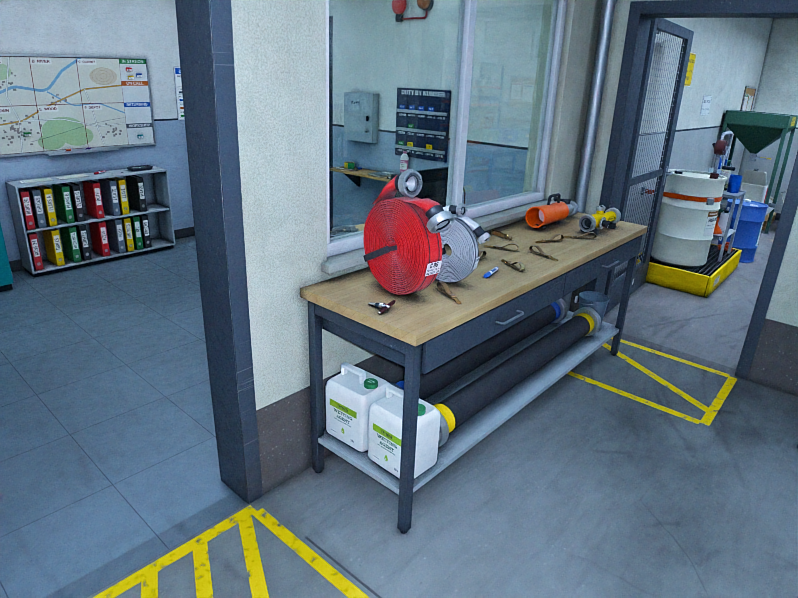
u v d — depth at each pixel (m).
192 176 1.885
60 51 4.481
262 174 1.884
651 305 4.503
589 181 3.703
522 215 3.250
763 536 2.165
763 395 3.210
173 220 5.675
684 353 3.700
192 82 1.740
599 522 2.229
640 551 2.088
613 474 2.513
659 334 3.975
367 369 2.613
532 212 3.156
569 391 3.192
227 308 1.950
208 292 2.015
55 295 4.224
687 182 4.635
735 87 6.575
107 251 4.975
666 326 4.114
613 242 2.943
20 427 2.652
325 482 2.401
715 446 2.730
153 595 1.826
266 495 2.309
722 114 6.415
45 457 2.456
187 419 2.790
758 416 2.996
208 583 1.886
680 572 1.995
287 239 2.044
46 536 2.032
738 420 2.955
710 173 4.701
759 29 6.798
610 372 3.420
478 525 2.197
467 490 2.387
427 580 1.941
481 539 2.129
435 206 1.864
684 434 2.822
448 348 1.959
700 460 2.623
